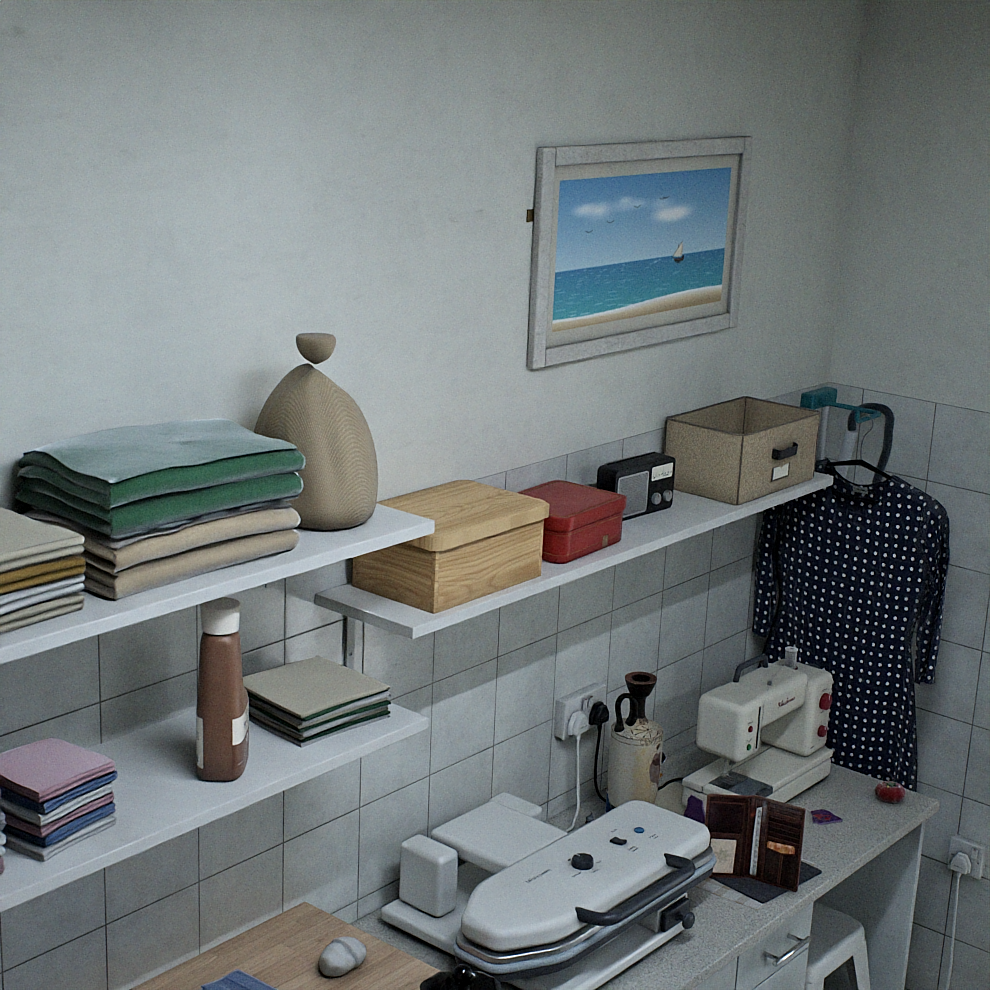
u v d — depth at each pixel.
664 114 3.555
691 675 4.146
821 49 3.987
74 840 2.398
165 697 2.815
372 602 3.006
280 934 3.080
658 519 3.573
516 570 3.121
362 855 3.307
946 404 4.171
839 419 4.369
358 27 2.827
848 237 4.254
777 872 3.510
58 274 2.472
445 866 3.242
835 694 4.164
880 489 4.012
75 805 2.390
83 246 2.496
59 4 2.377
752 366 4.055
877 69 4.118
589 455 3.611
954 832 4.386
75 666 2.654
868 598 4.055
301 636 3.039
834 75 4.059
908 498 3.934
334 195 2.867
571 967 3.127
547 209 3.282
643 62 3.459
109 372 2.582
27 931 2.694
